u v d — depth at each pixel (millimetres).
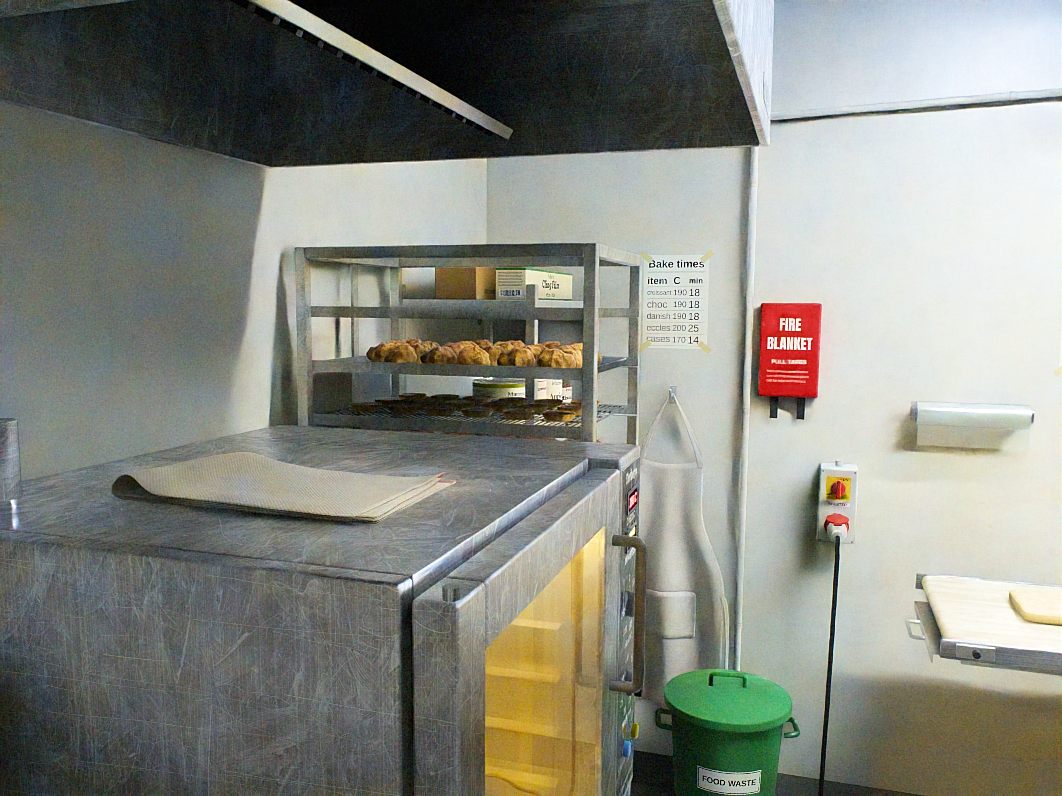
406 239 2416
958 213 2553
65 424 1330
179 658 870
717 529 2864
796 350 2692
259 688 844
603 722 1379
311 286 1970
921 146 2564
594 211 2877
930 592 2330
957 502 2636
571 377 1708
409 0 1644
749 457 2809
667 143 1529
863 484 2712
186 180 1564
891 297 2632
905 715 2746
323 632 815
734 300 2772
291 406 1914
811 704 2831
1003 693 2652
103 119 1345
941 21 2513
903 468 2672
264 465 1275
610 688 1409
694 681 2668
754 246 2705
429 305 2311
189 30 1519
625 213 2847
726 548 2862
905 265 2611
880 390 2669
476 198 2897
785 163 2683
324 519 1017
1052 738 2623
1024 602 2158
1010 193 2506
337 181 2056
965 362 2589
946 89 2528
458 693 787
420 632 789
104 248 1389
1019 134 2484
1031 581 2596
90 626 901
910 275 2609
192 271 1590
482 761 851
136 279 1458
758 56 1161
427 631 787
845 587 2761
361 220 2173
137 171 1450
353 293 2048
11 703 947
